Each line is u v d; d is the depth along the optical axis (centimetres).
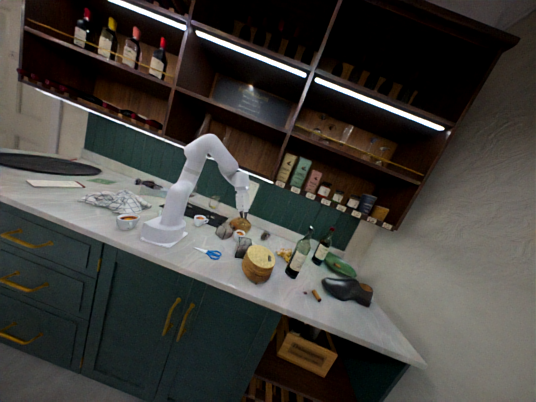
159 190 87.0
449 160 73.6
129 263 46.1
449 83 70.7
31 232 46.2
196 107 81.3
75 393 56.4
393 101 61.1
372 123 79.3
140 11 64.8
